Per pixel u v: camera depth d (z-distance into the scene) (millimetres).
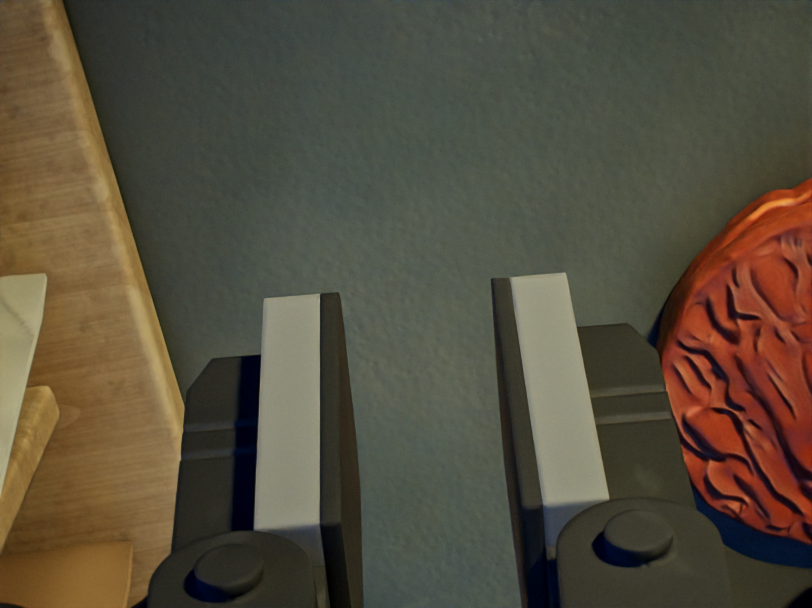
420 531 419
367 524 419
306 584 157
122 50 381
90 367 396
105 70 383
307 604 155
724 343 383
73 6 378
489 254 394
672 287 395
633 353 188
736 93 378
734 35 374
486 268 395
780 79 377
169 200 393
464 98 381
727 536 416
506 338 185
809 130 381
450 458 412
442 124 384
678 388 388
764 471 392
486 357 403
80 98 376
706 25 374
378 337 402
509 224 391
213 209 393
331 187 390
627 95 380
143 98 385
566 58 377
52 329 394
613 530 157
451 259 395
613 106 381
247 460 179
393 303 399
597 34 375
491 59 378
